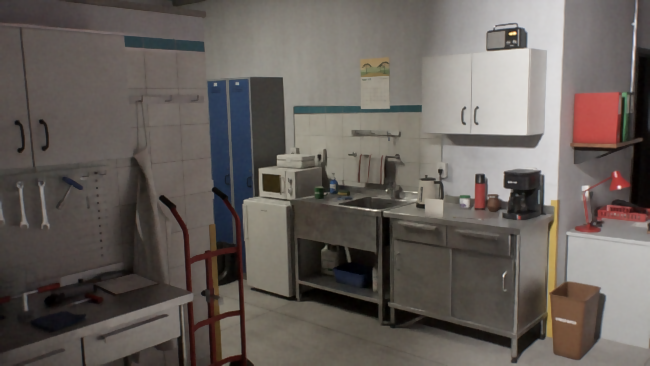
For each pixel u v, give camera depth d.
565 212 4.192
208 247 3.484
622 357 3.861
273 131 5.578
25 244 2.659
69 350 2.269
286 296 5.075
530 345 4.071
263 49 5.746
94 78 2.562
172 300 2.595
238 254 3.197
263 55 5.757
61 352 2.211
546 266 4.090
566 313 3.811
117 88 2.647
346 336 4.290
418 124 4.692
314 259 5.265
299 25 5.398
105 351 2.384
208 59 6.318
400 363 3.834
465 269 3.975
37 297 2.663
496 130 3.950
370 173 4.952
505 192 4.280
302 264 5.148
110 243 2.972
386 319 4.604
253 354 4.021
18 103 2.335
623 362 3.790
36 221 2.717
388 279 4.968
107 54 2.599
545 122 4.028
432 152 4.639
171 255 3.291
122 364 3.112
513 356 3.800
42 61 2.392
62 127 2.473
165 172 3.219
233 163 5.603
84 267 2.910
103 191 2.922
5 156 2.314
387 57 4.805
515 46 3.939
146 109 3.101
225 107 5.578
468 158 4.440
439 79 4.185
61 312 2.413
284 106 5.653
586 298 4.042
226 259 5.610
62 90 2.462
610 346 4.032
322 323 4.551
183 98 3.252
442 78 4.168
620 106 3.991
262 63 5.780
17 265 2.641
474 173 4.423
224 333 4.399
